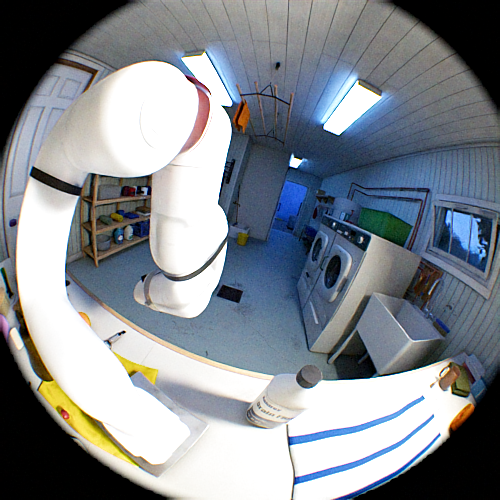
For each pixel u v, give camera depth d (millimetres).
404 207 1661
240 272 2794
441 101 407
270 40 667
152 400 151
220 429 187
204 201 162
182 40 622
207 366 342
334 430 194
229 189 4016
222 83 1496
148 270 1984
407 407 195
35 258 55
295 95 1499
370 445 115
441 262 933
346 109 1314
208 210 173
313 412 257
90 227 1425
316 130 2321
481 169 405
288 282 2927
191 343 1242
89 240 1622
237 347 1366
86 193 1374
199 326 1467
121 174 70
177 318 1455
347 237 1534
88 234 1583
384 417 194
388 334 794
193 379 292
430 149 1119
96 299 359
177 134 79
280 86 1385
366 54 494
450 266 810
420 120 831
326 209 4954
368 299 1278
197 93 85
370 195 2534
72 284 335
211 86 1482
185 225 161
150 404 142
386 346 761
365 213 1522
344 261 1385
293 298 2463
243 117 1373
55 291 76
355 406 263
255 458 127
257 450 149
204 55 879
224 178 3878
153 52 695
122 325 339
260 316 1890
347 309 1318
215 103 110
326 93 1256
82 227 1416
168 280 216
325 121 1909
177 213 152
